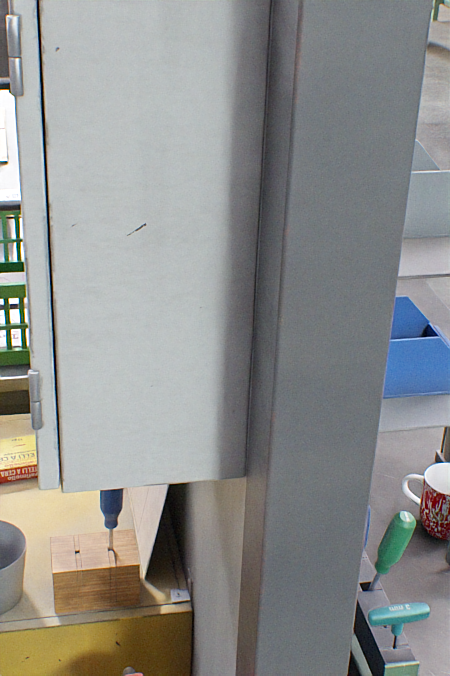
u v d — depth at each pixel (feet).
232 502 3.618
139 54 2.661
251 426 3.211
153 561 4.968
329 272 2.750
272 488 3.058
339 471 3.076
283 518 3.120
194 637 4.743
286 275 2.729
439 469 5.363
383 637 4.272
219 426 3.257
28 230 2.837
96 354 3.052
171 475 3.312
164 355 3.097
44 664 4.672
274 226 2.765
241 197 2.903
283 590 3.259
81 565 4.577
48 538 5.088
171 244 2.930
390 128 2.588
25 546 4.606
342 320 2.828
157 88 2.712
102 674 4.769
